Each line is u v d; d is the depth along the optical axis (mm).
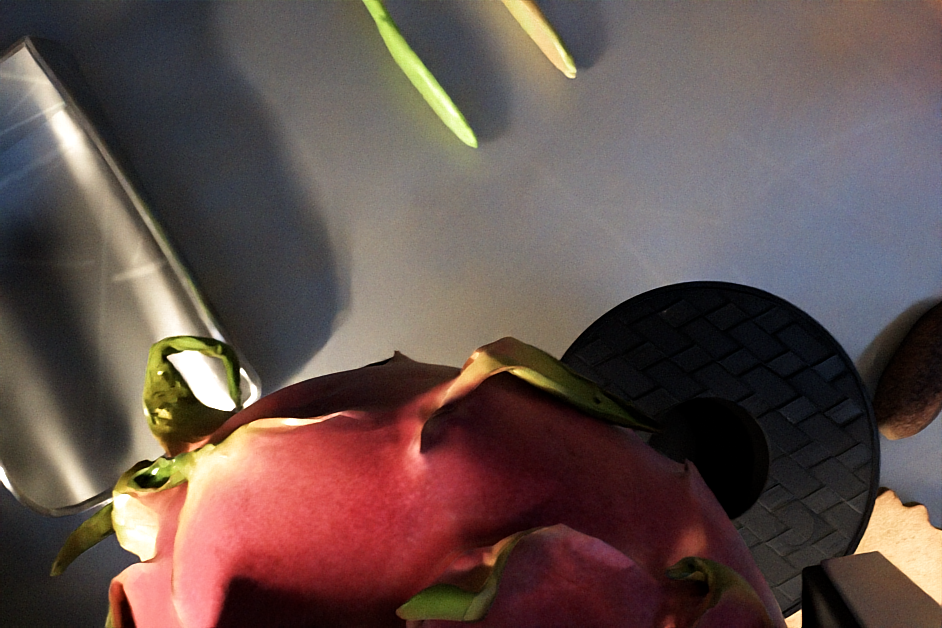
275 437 117
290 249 341
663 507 106
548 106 341
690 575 93
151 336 340
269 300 340
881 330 328
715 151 337
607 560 95
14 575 336
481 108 342
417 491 104
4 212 348
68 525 337
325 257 340
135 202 300
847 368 229
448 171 341
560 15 344
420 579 97
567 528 95
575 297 335
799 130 336
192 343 151
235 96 348
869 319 329
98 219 345
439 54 345
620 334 233
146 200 307
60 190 347
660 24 342
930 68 335
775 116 337
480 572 92
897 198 332
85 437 336
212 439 144
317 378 139
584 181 338
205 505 116
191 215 344
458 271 338
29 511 338
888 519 312
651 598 93
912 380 302
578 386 121
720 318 232
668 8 342
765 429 229
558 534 95
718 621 91
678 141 338
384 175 342
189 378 338
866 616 86
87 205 346
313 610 101
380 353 336
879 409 307
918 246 330
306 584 103
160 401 158
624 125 339
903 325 328
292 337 339
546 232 337
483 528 100
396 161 342
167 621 118
